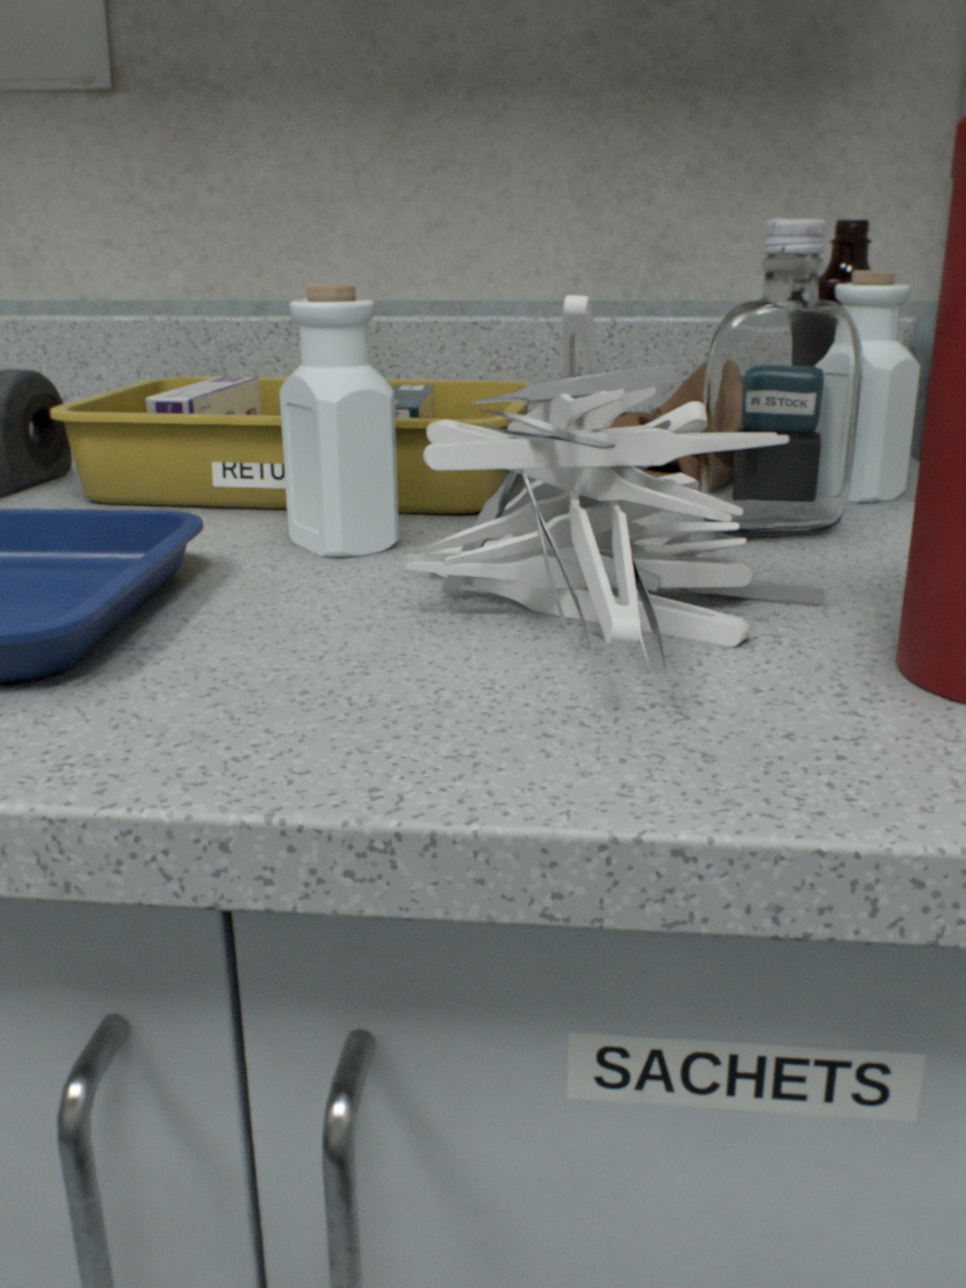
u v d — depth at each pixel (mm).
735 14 783
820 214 819
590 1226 397
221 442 653
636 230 835
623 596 395
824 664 433
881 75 786
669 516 650
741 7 781
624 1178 389
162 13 818
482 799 333
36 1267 431
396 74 816
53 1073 399
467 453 443
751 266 835
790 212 821
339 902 330
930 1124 369
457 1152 392
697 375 766
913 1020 357
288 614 491
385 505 576
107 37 824
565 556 473
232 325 859
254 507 670
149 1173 410
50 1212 421
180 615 491
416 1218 404
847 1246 389
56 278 888
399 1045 380
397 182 840
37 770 353
